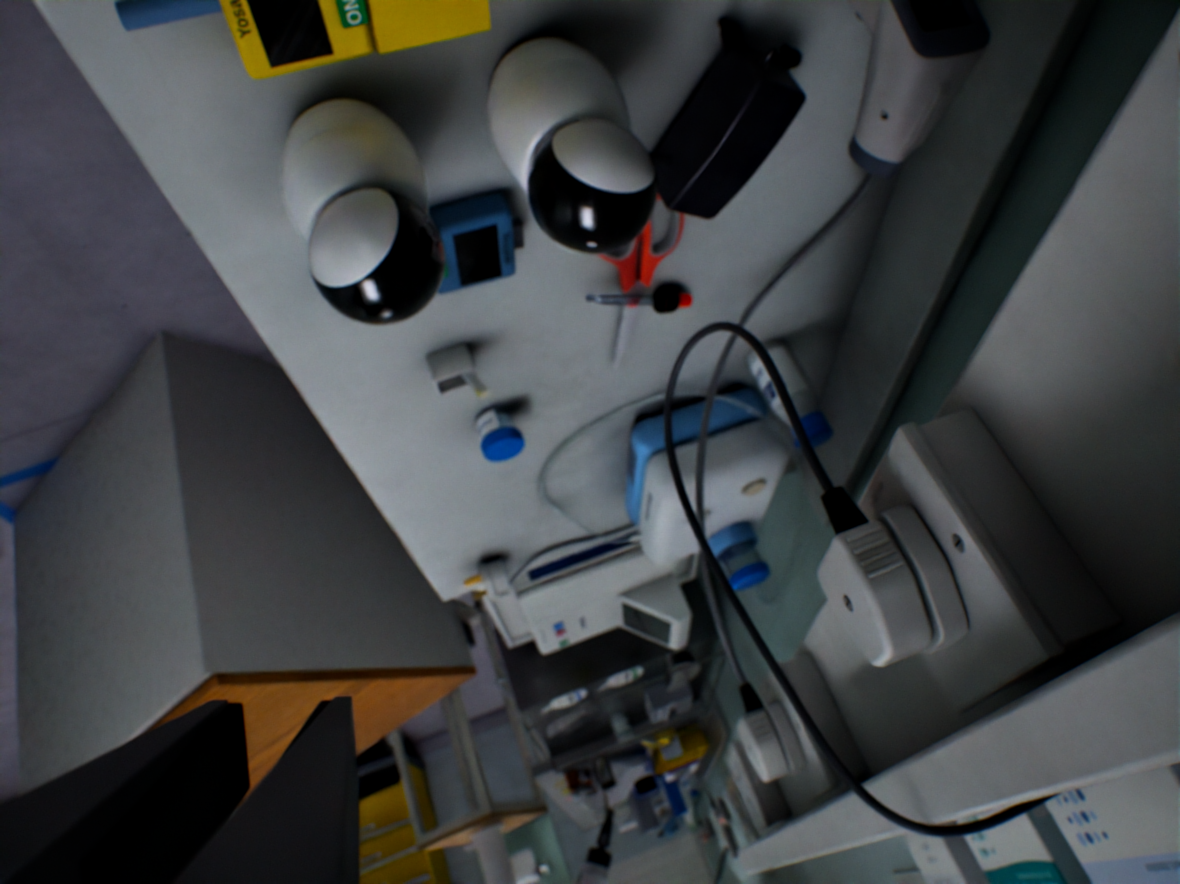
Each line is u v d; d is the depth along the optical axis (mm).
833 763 341
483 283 592
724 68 514
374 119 441
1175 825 403
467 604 3673
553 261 635
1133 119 187
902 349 780
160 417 1677
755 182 641
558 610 1445
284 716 1638
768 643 1737
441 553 993
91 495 1816
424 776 5104
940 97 396
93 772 86
